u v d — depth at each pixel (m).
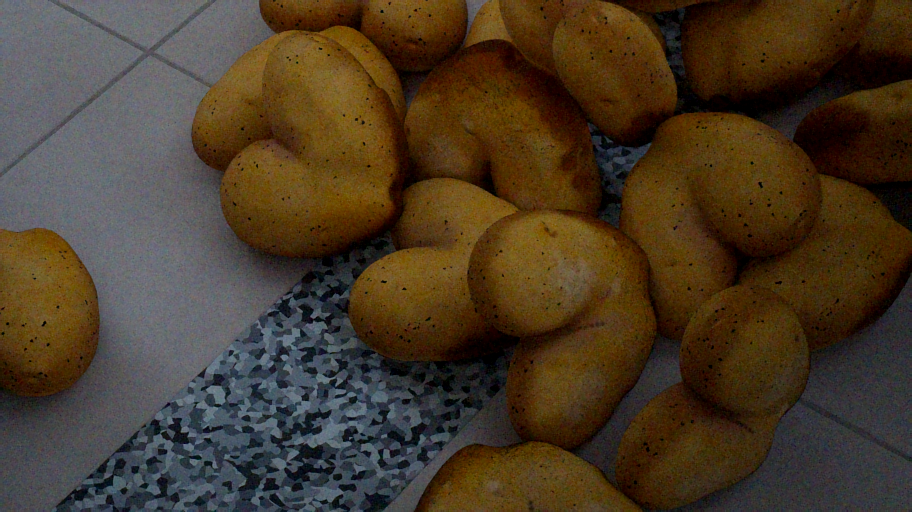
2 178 1.275
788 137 1.255
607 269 1.104
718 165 1.130
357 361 1.164
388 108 1.186
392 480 1.110
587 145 1.180
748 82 1.232
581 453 1.113
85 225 1.245
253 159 1.201
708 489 1.057
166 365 1.171
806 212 1.112
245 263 1.217
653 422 1.048
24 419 1.152
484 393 1.144
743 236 1.120
